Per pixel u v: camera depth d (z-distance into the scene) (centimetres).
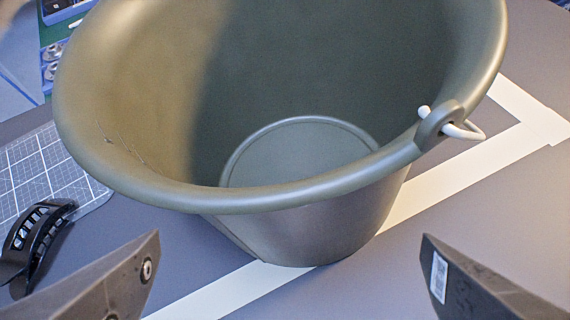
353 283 38.7
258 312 38.8
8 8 107.1
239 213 18.8
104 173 21.4
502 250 37.9
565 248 36.9
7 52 115.1
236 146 51.0
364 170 18.4
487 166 43.4
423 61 32.8
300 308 38.3
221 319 39.1
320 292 38.8
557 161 42.2
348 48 42.2
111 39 32.5
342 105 48.8
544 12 55.9
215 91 44.9
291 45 44.5
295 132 50.7
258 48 44.4
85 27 31.2
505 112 47.2
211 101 45.0
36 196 53.1
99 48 31.3
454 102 17.5
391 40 37.0
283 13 41.7
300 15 41.6
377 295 37.6
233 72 45.2
